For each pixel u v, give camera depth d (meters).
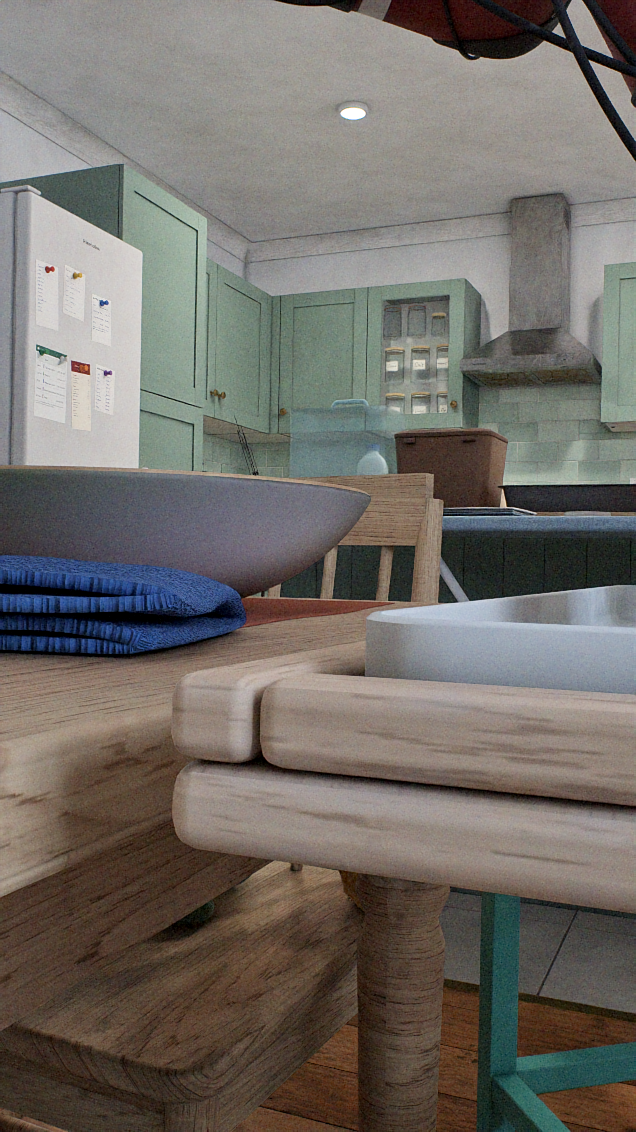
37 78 3.678
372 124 4.004
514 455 5.019
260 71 3.591
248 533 0.529
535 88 3.676
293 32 3.323
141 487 0.486
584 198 4.757
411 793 0.137
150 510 0.495
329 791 0.141
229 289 4.767
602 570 2.254
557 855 0.128
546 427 4.957
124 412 3.348
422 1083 0.719
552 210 4.705
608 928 2.170
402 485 1.056
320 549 0.597
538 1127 1.027
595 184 4.581
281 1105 1.435
